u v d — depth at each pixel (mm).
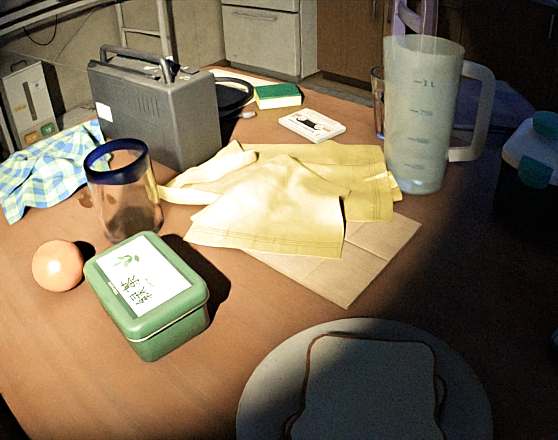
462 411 335
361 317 444
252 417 341
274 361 382
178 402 375
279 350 389
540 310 430
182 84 586
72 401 371
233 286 485
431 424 298
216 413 366
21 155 730
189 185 631
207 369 403
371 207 566
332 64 2630
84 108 2148
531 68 1826
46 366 401
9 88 1576
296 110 820
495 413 344
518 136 523
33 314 455
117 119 703
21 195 627
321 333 404
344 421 307
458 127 1295
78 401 372
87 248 541
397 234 534
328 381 336
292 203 573
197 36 2769
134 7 2318
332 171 630
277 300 467
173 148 629
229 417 363
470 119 1307
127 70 620
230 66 3076
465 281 473
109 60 713
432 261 501
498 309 438
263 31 2648
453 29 2002
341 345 360
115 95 670
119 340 429
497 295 453
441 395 335
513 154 499
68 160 690
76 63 2199
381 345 358
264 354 415
